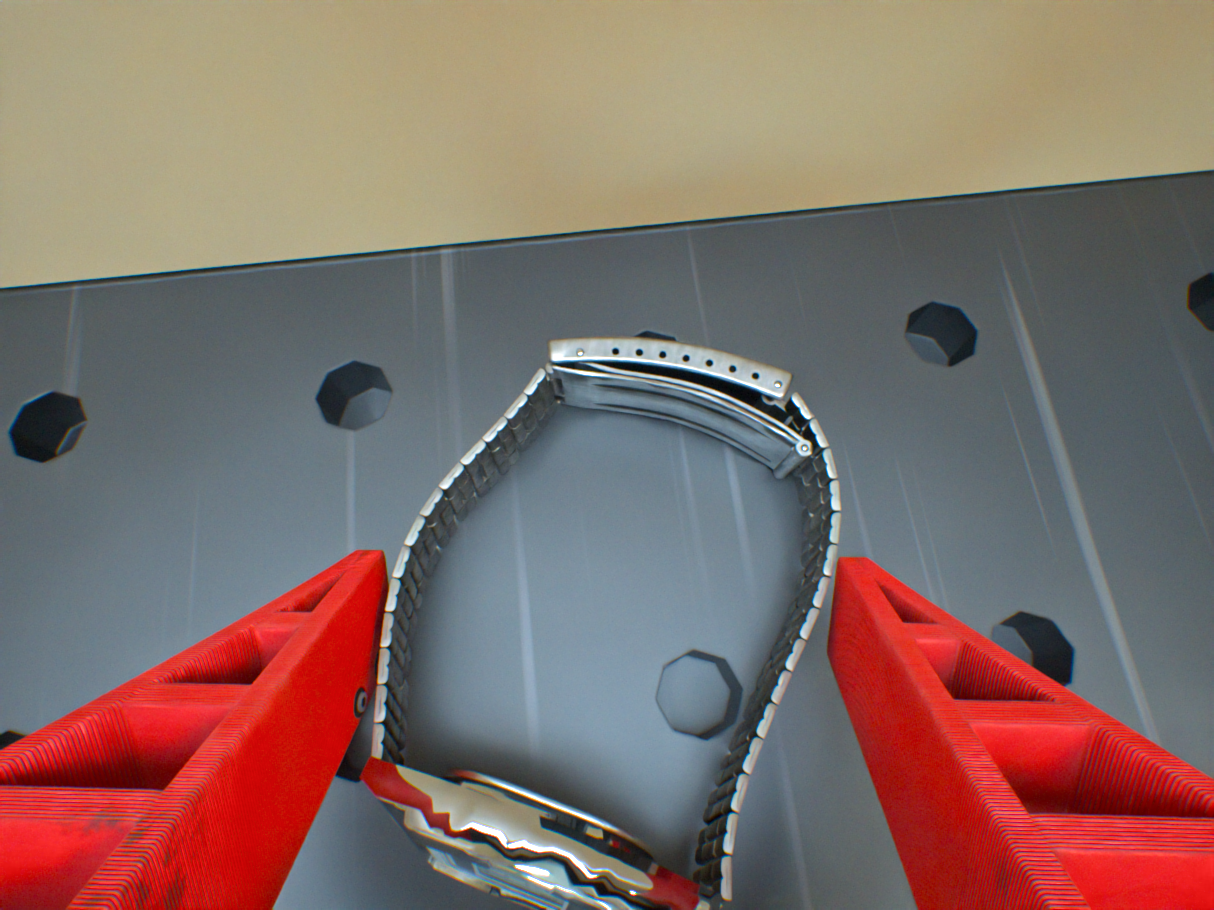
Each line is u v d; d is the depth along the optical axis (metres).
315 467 0.125
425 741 0.111
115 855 0.053
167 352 0.132
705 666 0.126
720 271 0.137
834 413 0.128
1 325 0.133
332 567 0.098
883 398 0.129
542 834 0.078
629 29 0.098
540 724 0.112
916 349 0.145
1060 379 0.130
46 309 0.134
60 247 0.126
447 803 0.080
